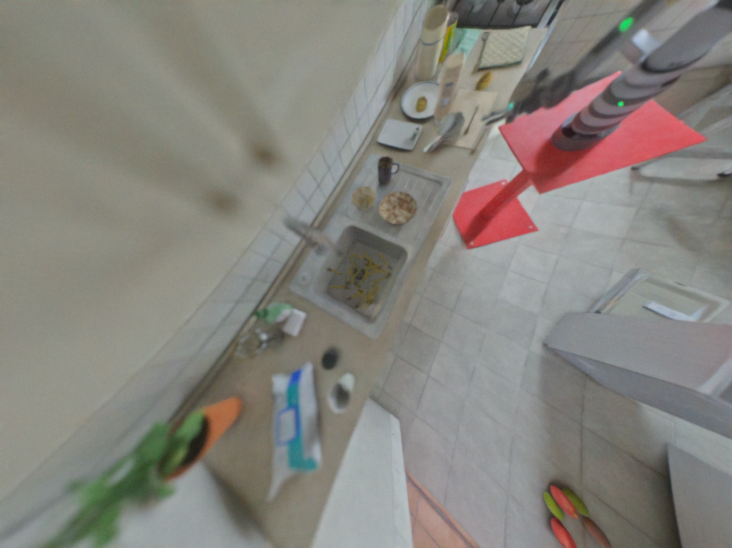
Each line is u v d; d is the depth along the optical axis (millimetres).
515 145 1056
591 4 1737
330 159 751
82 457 523
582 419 1276
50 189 125
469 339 1438
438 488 1246
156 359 203
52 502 534
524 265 1555
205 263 193
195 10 143
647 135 980
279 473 556
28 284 134
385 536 735
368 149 957
